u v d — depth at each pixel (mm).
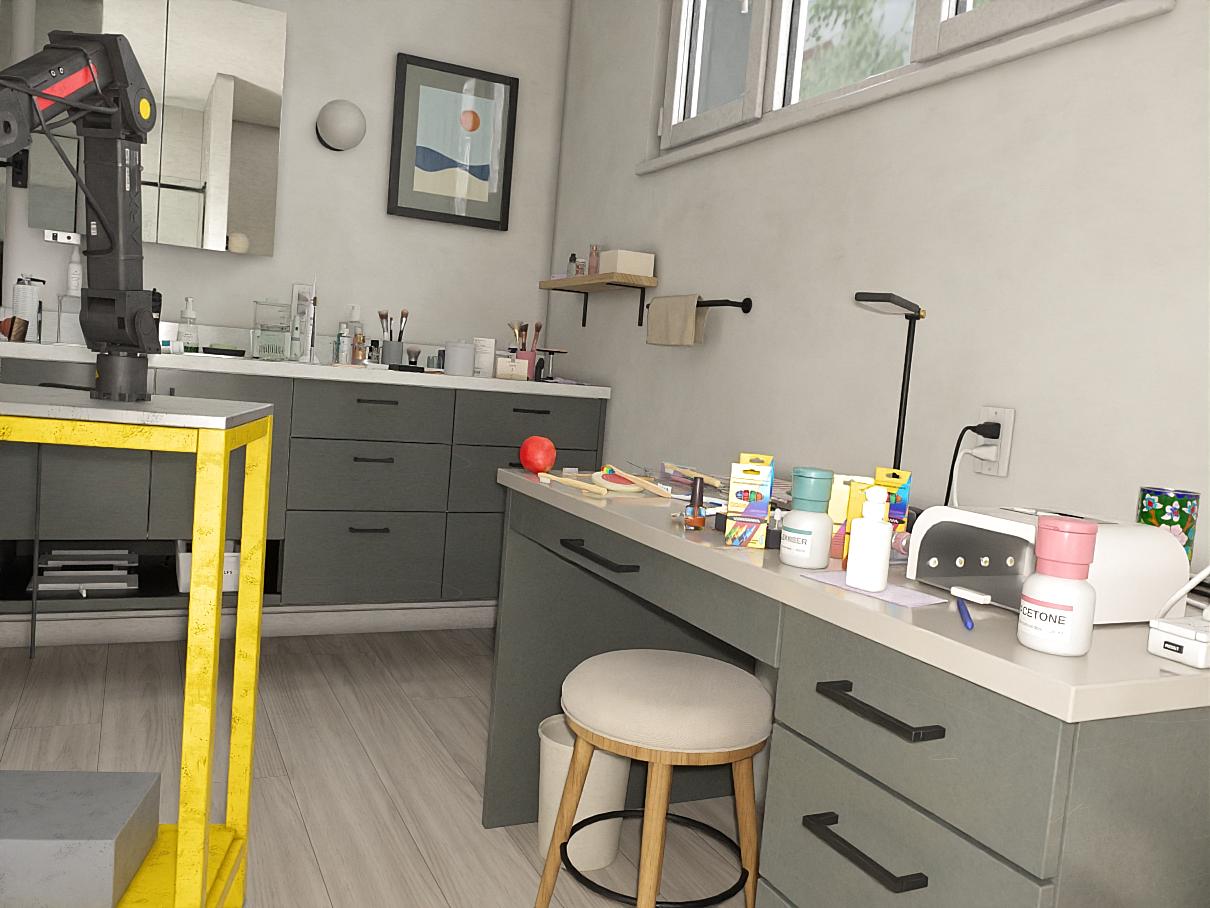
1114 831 830
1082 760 802
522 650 1999
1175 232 1385
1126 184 1457
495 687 1985
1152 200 1419
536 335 3251
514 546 1966
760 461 2276
